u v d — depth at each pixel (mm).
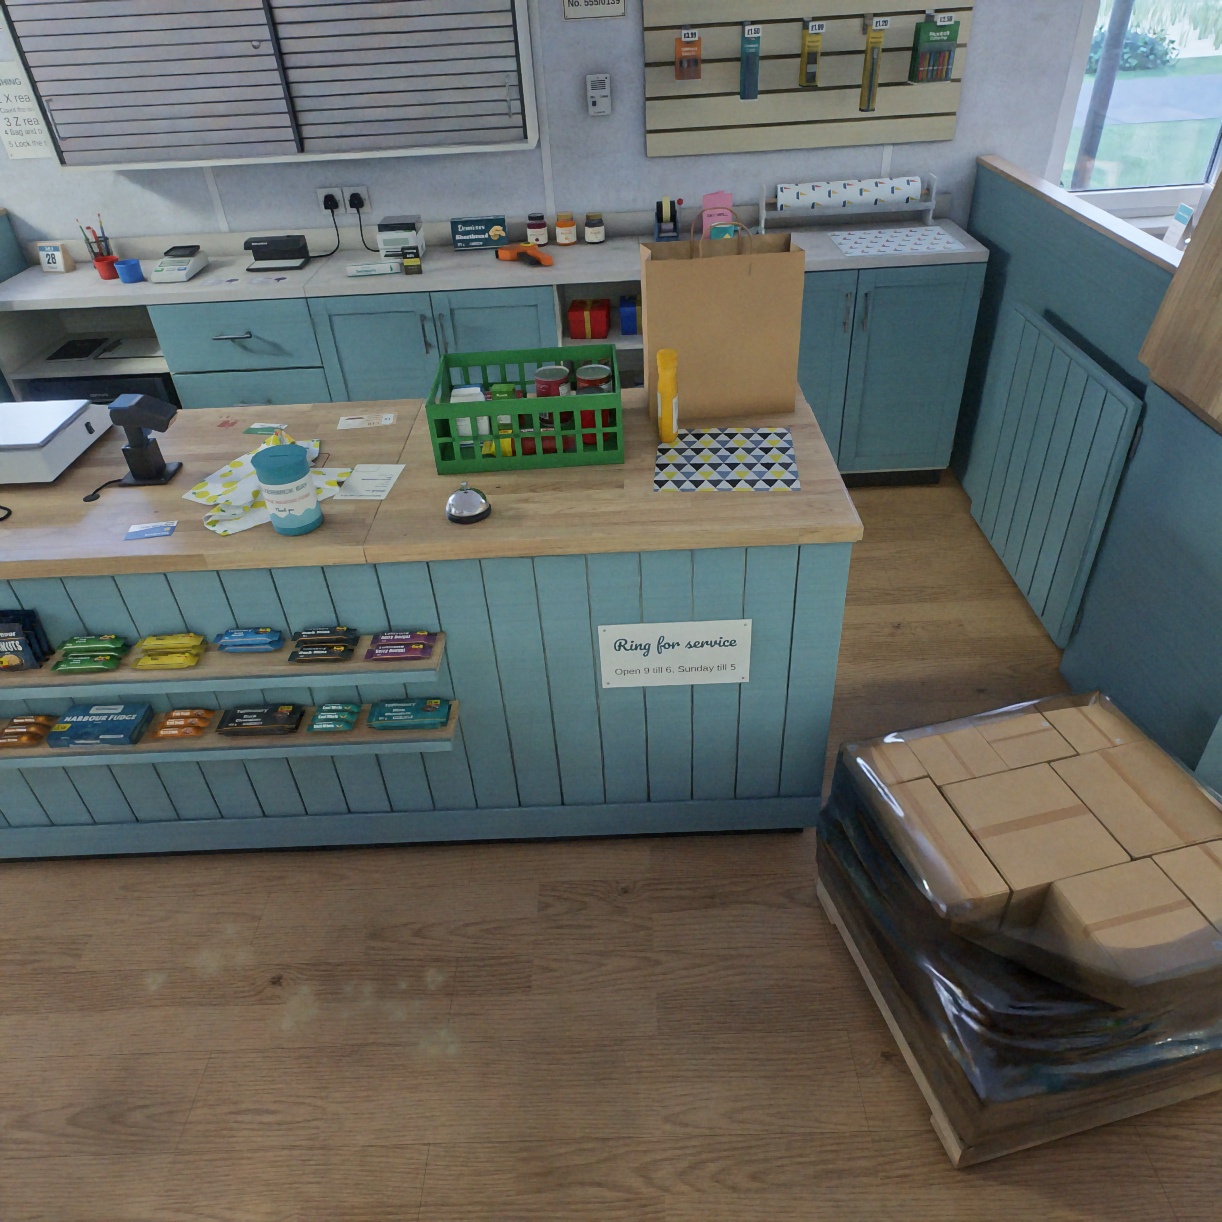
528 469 1832
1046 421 2566
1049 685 2592
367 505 1742
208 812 2075
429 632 1770
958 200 3333
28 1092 1787
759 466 1791
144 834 2104
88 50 2849
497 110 2970
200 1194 1622
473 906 2081
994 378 3188
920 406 3309
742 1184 1590
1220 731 1943
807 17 2987
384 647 1711
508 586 1708
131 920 2099
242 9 2789
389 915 2073
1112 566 2321
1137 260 2278
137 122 2965
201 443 2011
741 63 2974
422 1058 1800
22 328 3328
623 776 2014
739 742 1954
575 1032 1827
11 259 3359
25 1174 1666
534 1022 1848
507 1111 1709
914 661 2706
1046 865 1549
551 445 1824
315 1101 1743
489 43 2862
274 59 2863
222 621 1753
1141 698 2214
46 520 1755
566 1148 1651
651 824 2094
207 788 2029
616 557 1671
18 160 3242
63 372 3237
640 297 3250
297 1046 1833
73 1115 1747
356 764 1987
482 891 2114
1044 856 1564
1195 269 1932
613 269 3029
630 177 3280
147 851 2139
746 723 1920
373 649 1721
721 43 3023
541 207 3338
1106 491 2270
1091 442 2326
